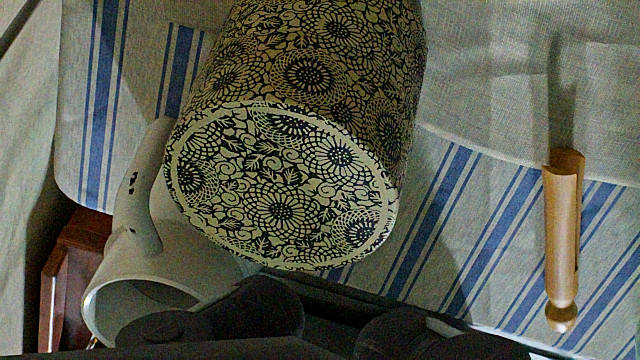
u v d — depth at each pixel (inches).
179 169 11.68
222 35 12.34
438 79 13.99
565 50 13.29
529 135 14.45
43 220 33.44
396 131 11.48
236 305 6.39
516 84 13.83
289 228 12.07
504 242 16.27
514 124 14.35
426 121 14.59
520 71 13.65
